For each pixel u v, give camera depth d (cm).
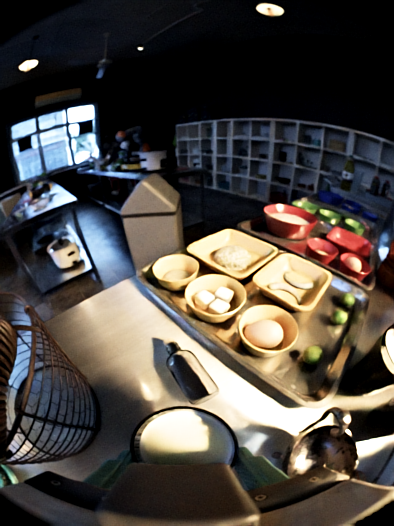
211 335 25.8
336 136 190.1
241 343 26.9
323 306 31.6
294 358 24.0
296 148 227.6
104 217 284.7
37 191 147.6
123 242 212.5
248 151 319.2
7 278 161.6
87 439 14.0
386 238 56.5
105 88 268.6
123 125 367.4
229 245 44.0
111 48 137.8
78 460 10.9
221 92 269.1
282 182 282.3
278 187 318.2
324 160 221.6
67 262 135.7
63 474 8.1
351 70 88.5
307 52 107.3
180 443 9.6
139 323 30.3
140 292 36.3
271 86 201.5
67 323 29.5
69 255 131.9
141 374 23.1
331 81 128.9
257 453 13.6
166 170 167.1
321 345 25.1
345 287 33.2
